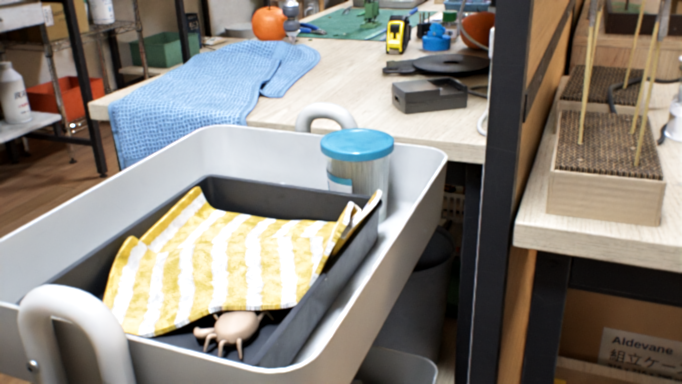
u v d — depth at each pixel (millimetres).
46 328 392
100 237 604
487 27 1114
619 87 733
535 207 561
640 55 1066
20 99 2377
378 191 598
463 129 757
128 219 638
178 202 634
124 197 630
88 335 364
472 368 616
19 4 2032
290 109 850
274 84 962
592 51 622
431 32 1168
